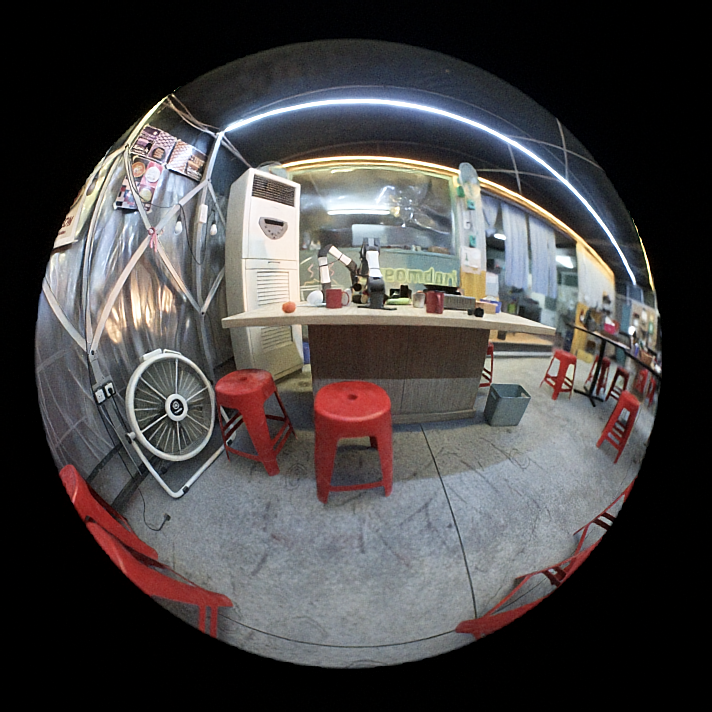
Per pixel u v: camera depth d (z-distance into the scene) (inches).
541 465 25.01
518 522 15.65
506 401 39.56
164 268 69.24
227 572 11.18
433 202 102.84
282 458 37.63
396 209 125.74
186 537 13.92
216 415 44.93
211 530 17.66
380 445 25.55
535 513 15.21
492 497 23.36
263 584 11.25
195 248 41.41
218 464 32.75
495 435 39.49
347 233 183.71
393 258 83.20
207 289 125.95
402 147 60.72
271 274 59.68
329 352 44.71
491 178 60.30
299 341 76.53
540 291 84.00
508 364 84.79
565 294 159.70
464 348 42.74
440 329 41.70
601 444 16.39
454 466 33.33
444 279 84.50
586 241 50.09
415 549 18.01
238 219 46.32
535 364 82.30
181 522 16.28
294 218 60.68
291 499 27.93
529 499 18.91
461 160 59.16
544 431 34.69
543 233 69.50
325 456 25.54
